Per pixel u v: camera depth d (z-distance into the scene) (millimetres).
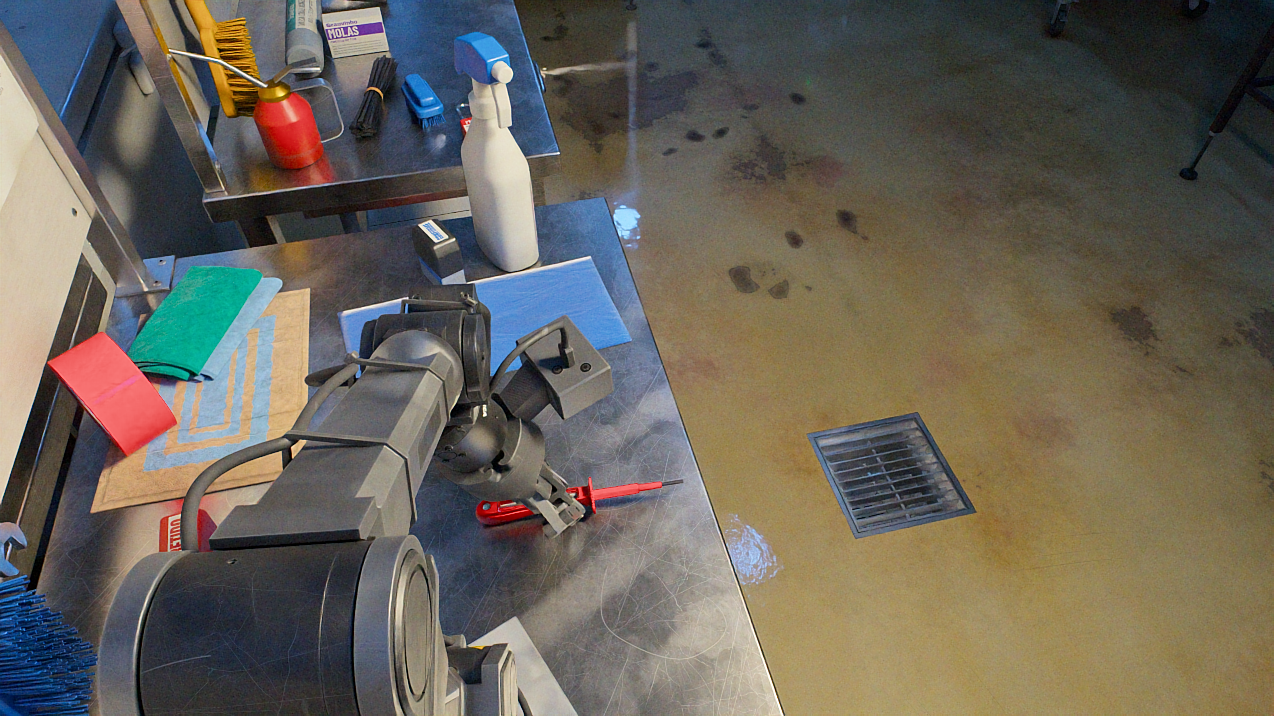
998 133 2703
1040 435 1884
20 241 747
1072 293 2197
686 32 3167
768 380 1995
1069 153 2627
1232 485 1793
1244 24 3203
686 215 2420
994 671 1523
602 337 910
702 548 739
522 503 679
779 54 3053
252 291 932
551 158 1154
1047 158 2609
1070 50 3069
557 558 733
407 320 502
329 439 332
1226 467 1824
